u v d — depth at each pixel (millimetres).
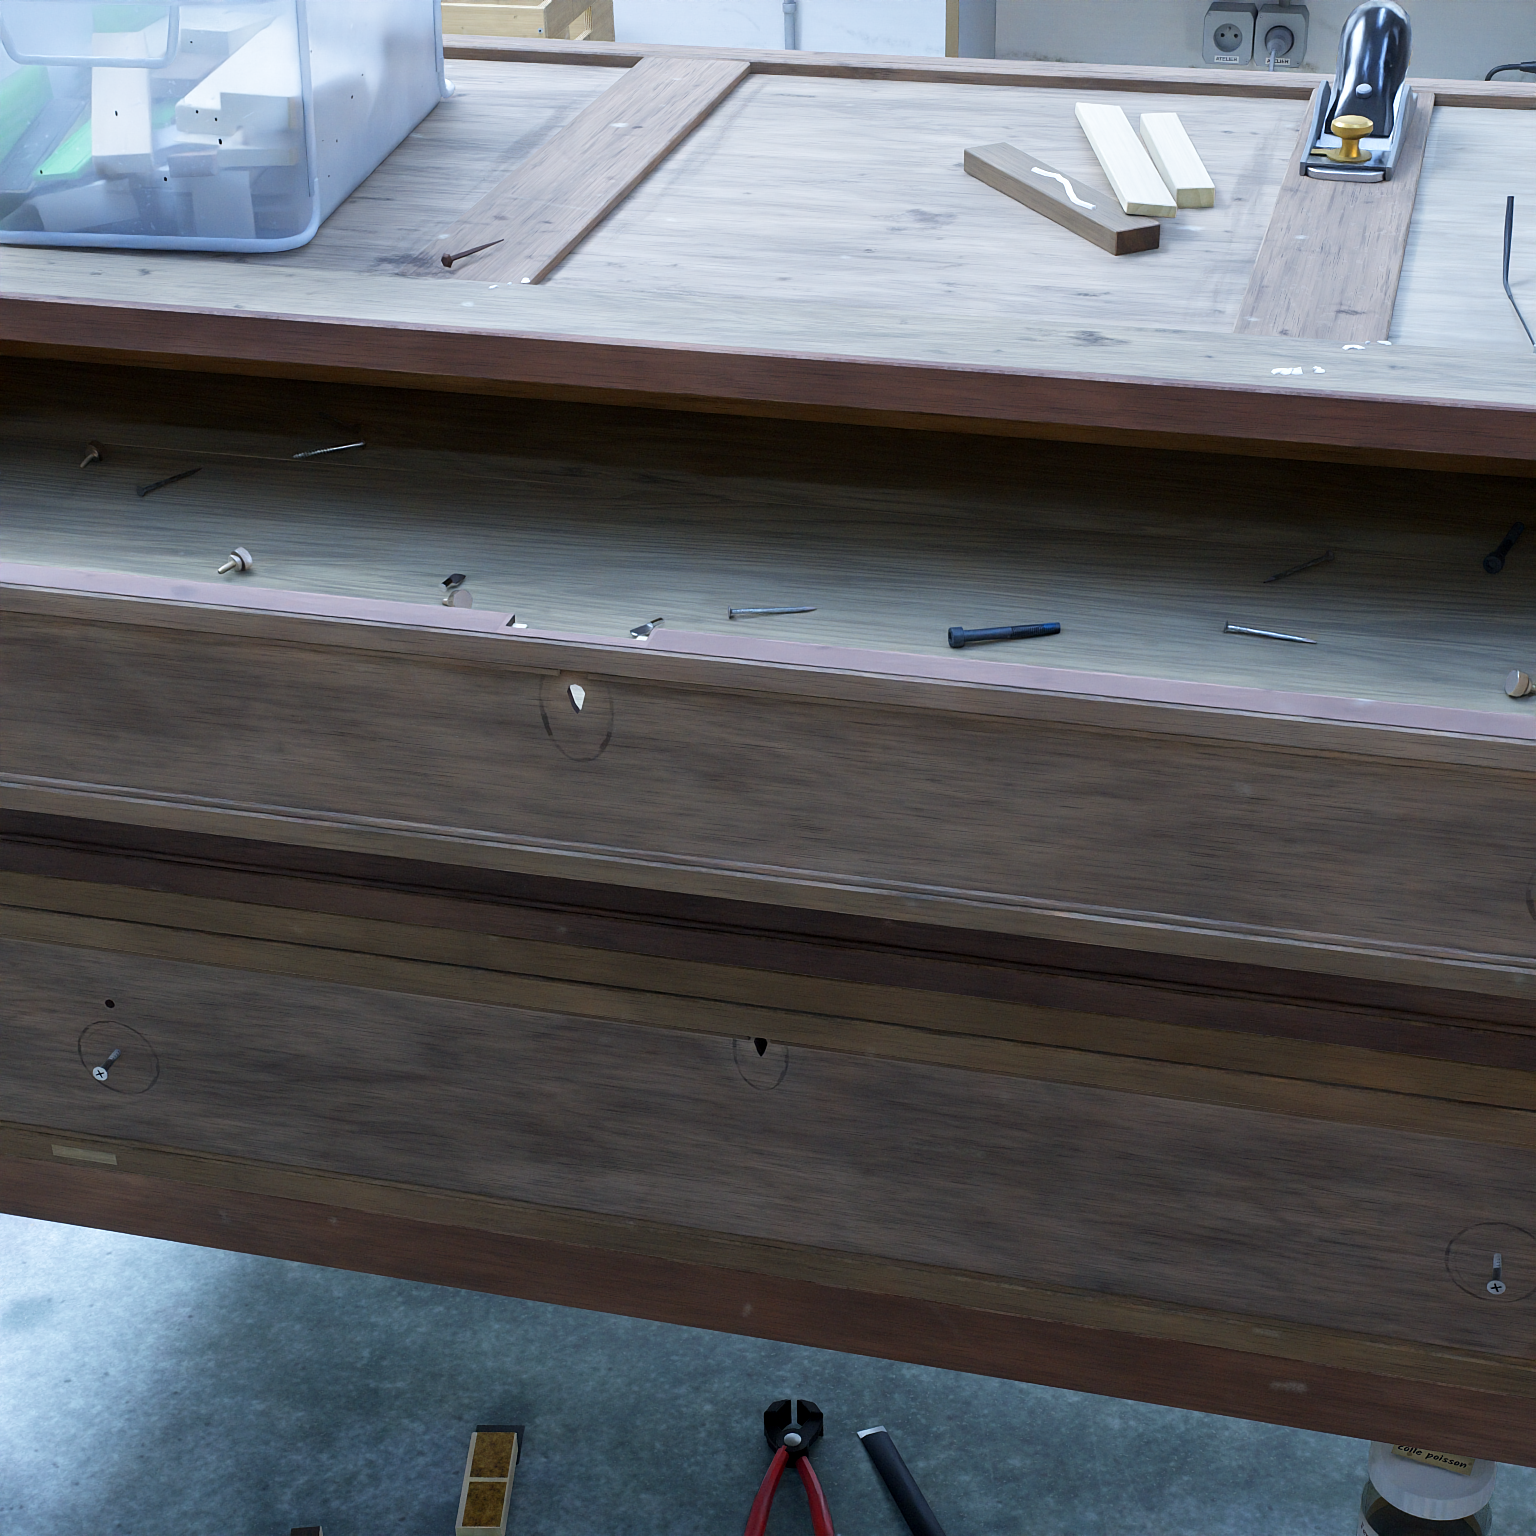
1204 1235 1509
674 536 1432
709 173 1601
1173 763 1069
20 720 1215
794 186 1575
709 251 1477
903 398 1305
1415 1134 1439
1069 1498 1865
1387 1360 1513
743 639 1109
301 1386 1982
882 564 1396
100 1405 1970
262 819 1202
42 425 1588
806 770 1117
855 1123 1537
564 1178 1616
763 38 4005
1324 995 1412
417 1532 1852
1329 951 1089
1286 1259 1502
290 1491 1889
